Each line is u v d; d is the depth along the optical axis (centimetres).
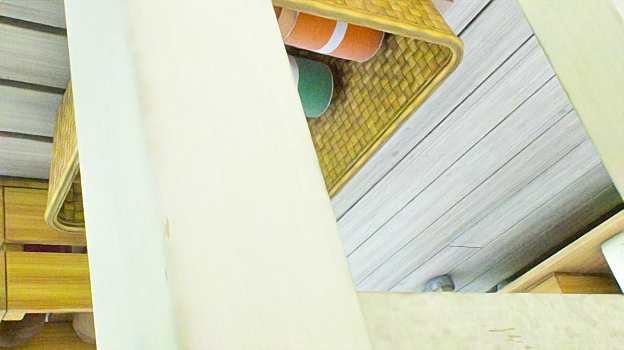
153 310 22.0
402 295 27.6
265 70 28.9
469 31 125.4
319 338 22.9
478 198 183.0
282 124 27.6
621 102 54.3
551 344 30.7
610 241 183.1
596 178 190.4
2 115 77.0
